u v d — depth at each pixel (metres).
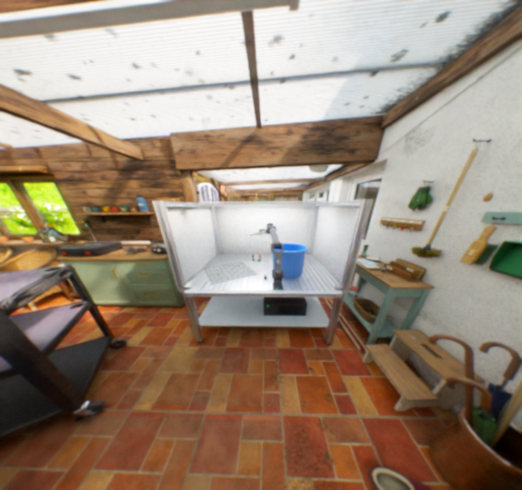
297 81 0.973
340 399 0.973
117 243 1.823
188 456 0.754
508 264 0.683
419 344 0.983
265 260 1.743
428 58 0.866
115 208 1.724
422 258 1.102
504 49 0.720
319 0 0.592
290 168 2.063
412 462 0.732
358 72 0.932
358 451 0.766
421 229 1.100
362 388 1.031
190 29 0.661
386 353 1.091
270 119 1.378
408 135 1.210
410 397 0.840
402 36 0.740
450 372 0.816
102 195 1.790
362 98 1.169
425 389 0.876
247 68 0.862
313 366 1.175
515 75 0.688
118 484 0.679
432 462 0.732
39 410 0.811
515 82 0.688
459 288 0.890
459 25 0.707
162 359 1.238
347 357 1.244
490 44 0.733
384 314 1.138
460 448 0.623
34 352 0.685
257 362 1.209
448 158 0.943
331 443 0.793
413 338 1.027
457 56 0.864
